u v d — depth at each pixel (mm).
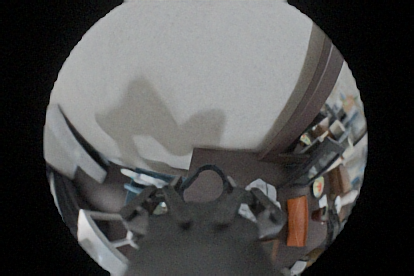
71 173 668
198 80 157
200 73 145
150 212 72
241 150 343
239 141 299
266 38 69
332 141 74
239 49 99
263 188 224
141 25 54
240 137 281
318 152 105
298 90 121
